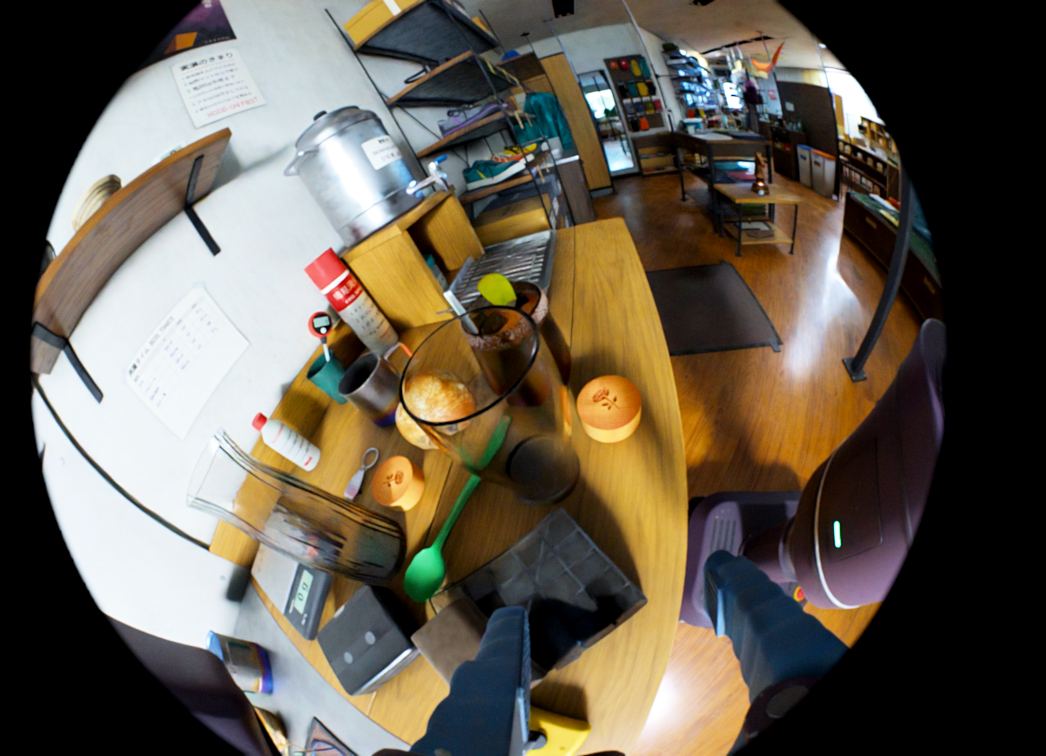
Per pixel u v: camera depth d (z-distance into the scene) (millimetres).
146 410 176
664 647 92
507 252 575
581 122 2358
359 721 82
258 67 218
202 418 271
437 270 697
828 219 984
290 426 413
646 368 261
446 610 126
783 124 1235
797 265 1014
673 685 289
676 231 1843
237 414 332
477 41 726
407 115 747
